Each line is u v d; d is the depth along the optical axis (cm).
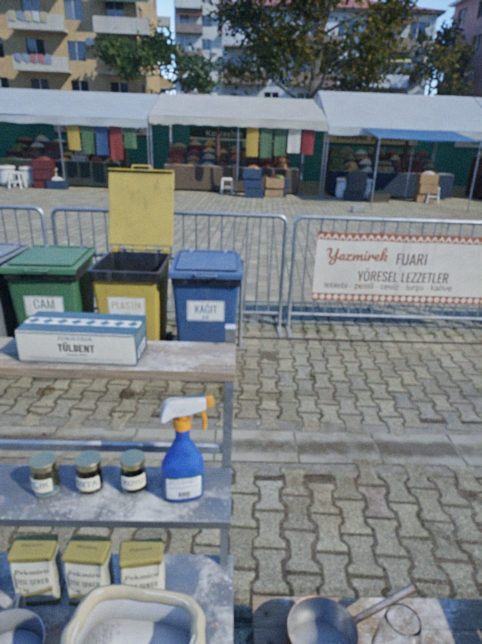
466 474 264.3
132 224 361.0
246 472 259.0
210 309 322.5
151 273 311.3
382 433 297.7
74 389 333.6
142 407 315.3
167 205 359.4
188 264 320.2
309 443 286.0
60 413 305.3
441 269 433.0
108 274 311.7
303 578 198.9
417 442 290.9
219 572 110.1
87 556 95.6
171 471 86.9
